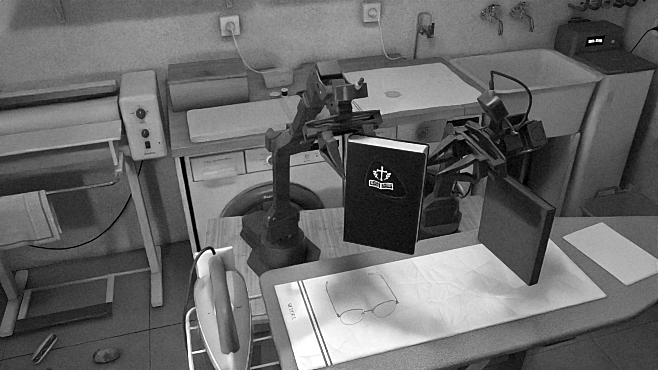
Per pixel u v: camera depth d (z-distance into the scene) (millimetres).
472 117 2255
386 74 2443
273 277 1275
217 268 1103
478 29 2744
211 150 1926
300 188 2154
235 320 1080
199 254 1106
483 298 1202
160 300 2470
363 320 1153
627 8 2928
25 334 2363
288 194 1472
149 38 2329
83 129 2070
